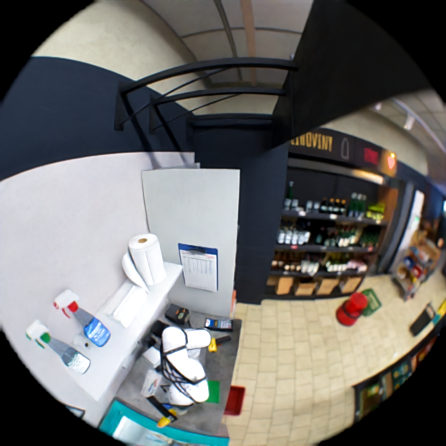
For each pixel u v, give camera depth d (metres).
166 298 1.043
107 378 0.170
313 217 1.470
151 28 0.330
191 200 0.701
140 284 0.546
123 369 0.425
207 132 1.281
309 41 0.154
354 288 1.675
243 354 1.241
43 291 0.192
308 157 1.655
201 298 0.953
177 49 0.659
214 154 1.346
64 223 0.319
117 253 0.586
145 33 0.327
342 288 1.764
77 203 0.371
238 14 0.343
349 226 1.584
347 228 1.600
